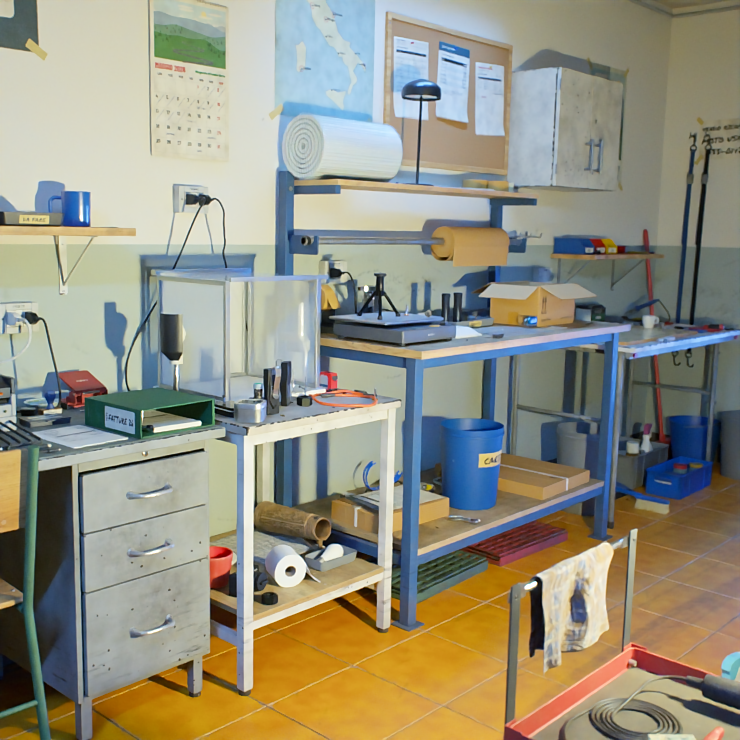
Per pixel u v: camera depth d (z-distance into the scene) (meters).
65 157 2.683
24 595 2.053
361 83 3.523
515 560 3.685
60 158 2.672
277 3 3.182
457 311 3.591
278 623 3.060
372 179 3.379
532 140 4.171
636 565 3.666
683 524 4.197
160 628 2.359
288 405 2.759
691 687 1.710
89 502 2.217
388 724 2.452
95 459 2.180
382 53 3.592
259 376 3.133
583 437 4.224
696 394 5.401
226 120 3.072
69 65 2.659
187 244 3.029
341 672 2.733
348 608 3.193
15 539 2.417
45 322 2.551
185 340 2.805
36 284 2.663
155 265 2.949
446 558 3.569
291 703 2.549
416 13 3.708
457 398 4.209
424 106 3.791
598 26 4.720
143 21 2.816
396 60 3.636
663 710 1.613
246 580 2.534
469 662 2.813
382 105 3.626
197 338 2.764
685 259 5.368
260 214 3.240
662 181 5.415
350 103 3.494
